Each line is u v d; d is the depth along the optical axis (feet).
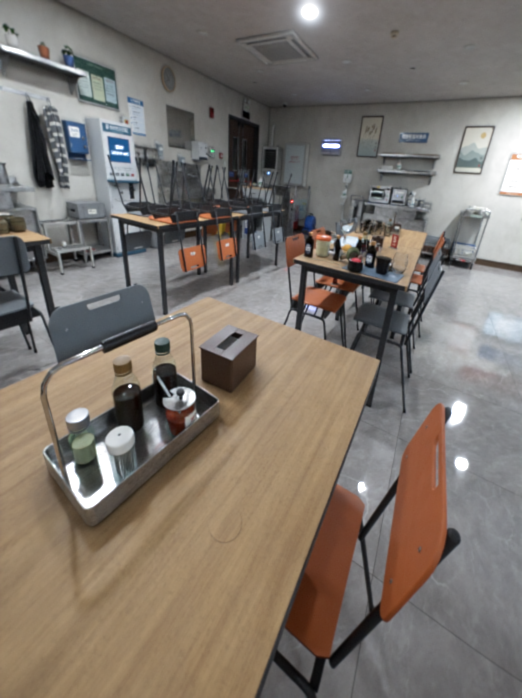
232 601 1.194
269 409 2.194
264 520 1.484
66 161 12.785
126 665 1.023
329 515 2.657
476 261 20.641
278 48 13.443
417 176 21.152
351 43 12.630
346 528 2.569
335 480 1.720
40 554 1.285
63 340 2.878
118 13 12.080
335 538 2.492
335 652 1.984
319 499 1.606
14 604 1.138
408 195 21.763
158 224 8.553
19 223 6.223
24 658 1.019
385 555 3.901
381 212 21.089
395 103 20.665
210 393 2.087
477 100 18.394
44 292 6.351
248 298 11.481
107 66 13.550
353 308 11.484
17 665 1.002
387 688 2.884
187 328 3.186
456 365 8.346
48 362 6.922
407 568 1.436
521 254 19.289
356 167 23.173
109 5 11.537
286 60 14.654
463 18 10.174
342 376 2.641
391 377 7.555
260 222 21.697
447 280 16.283
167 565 1.283
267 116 25.603
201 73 18.357
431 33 11.311
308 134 24.457
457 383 7.561
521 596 3.643
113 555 1.300
